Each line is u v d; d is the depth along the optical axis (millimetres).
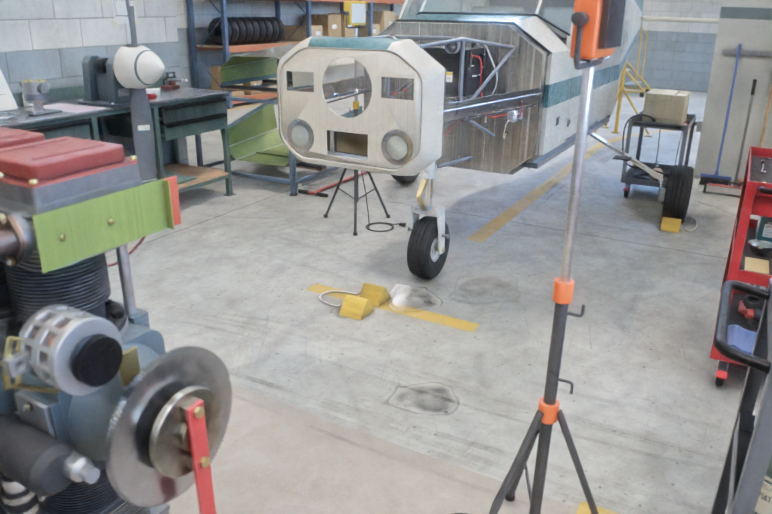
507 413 2491
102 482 1213
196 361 1054
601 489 2087
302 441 2314
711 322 3243
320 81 2719
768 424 1094
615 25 1262
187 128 4811
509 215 4934
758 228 2870
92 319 908
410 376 2740
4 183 948
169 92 4992
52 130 3851
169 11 5264
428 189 3552
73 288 1025
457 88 3254
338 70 5726
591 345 3010
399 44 2520
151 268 3845
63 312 919
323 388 2645
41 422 995
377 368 2799
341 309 3290
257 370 2770
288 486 2090
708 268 3946
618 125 8445
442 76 2532
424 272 3616
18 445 931
